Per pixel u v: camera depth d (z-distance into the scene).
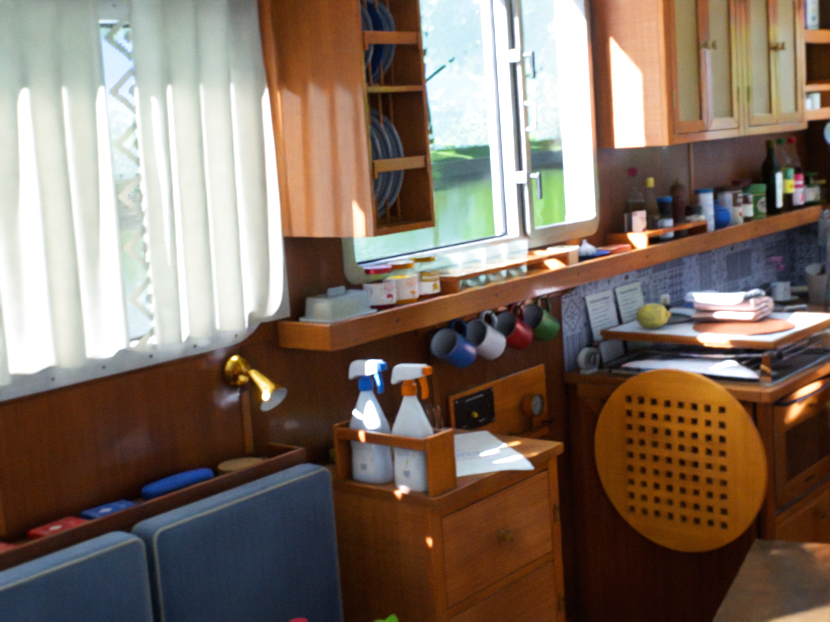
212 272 2.462
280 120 2.596
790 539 3.360
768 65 4.043
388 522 2.547
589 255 3.450
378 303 2.789
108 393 2.334
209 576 2.249
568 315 3.579
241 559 2.308
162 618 2.178
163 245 2.380
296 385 2.724
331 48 2.472
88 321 2.282
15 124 2.106
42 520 2.232
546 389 3.504
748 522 3.185
